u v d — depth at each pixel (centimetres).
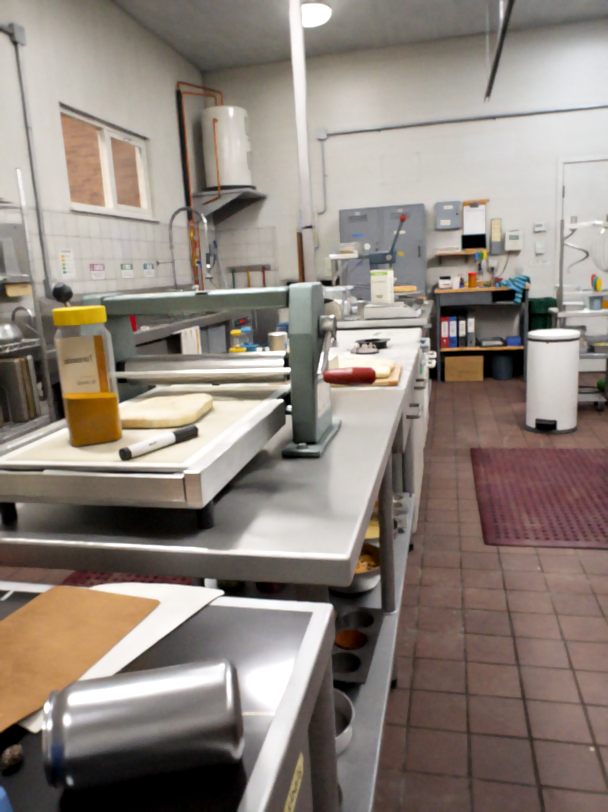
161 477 75.2
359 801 116.9
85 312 87.7
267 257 712.0
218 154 639.0
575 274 644.8
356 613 175.1
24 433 391.9
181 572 77.3
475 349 638.9
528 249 649.6
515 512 306.8
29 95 397.6
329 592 194.1
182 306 117.3
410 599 235.5
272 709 47.3
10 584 69.8
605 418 475.7
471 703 177.8
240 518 85.0
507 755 158.2
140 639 57.3
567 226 464.4
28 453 88.9
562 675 187.2
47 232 415.8
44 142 412.7
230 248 719.2
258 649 55.0
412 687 186.2
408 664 197.2
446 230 663.4
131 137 537.4
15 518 89.6
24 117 392.9
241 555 74.9
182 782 40.8
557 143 622.2
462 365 651.5
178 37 581.1
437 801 145.9
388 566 176.9
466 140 640.0
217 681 40.7
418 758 159.1
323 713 82.2
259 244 711.0
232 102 683.1
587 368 662.2
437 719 172.4
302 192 354.5
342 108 659.6
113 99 499.3
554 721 168.7
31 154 396.6
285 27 572.8
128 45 523.2
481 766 155.3
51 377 413.8
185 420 98.9
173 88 610.4
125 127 518.1
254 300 114.0
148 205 568.3
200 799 39.4
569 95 610.6
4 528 86.2
